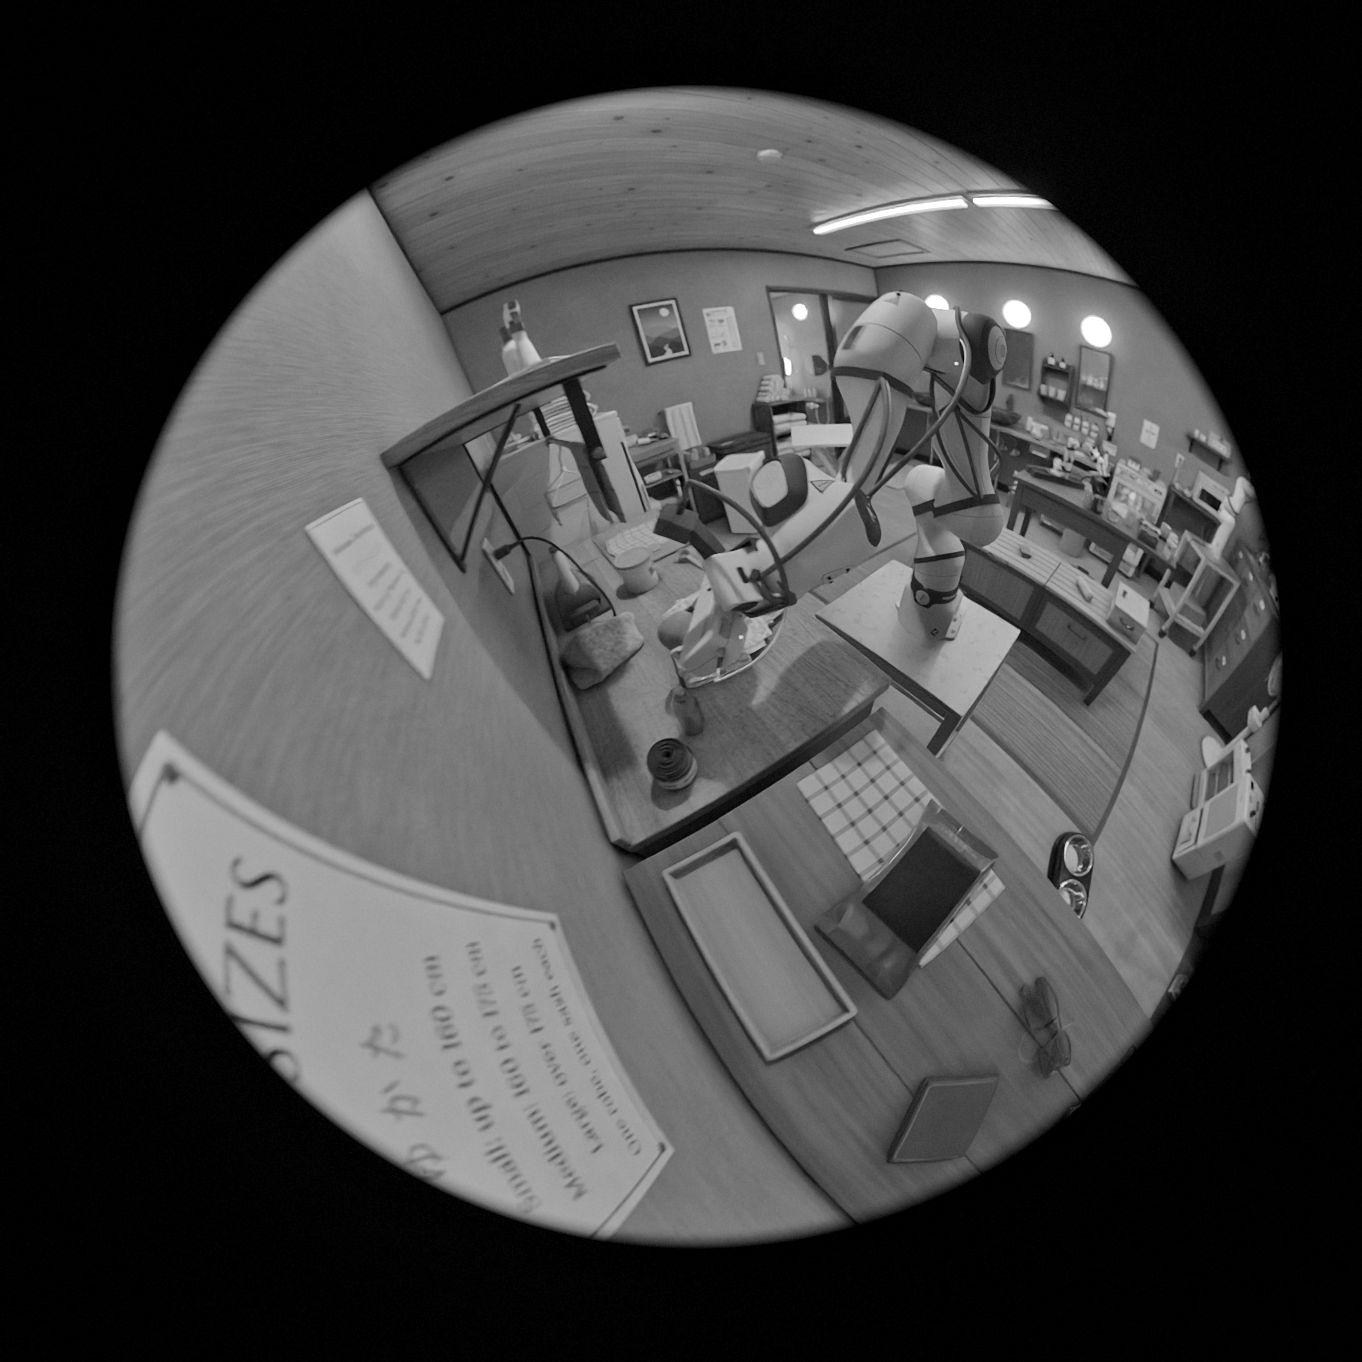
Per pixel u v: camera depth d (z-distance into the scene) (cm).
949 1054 14.2
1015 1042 11.5
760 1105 15.9
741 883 33.6
